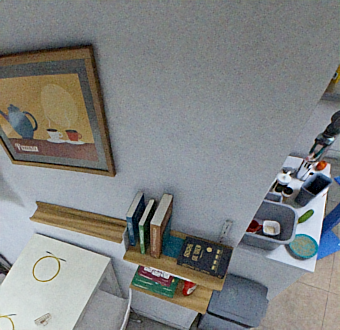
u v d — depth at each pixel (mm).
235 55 394
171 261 935
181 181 741
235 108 477
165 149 657
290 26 328
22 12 460
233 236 861
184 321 2058
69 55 497
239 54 390
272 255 1441
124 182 861
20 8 454
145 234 859
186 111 531
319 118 1367
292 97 411
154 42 428
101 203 1044
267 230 1489
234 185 662
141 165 752
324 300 2073
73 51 486
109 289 2160
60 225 1187
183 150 635
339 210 1844
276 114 451
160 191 825
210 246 889
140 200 835
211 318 1849
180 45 416
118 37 444
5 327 1451
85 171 862
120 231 1113
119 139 691
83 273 1450
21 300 1486
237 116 491
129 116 607
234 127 515
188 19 375
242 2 327
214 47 397
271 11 322
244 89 437
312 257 1378
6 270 2975
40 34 491
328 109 1303
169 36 409
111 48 468
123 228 1114
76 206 1150
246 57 389
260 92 429
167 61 451
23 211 1434
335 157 2497
